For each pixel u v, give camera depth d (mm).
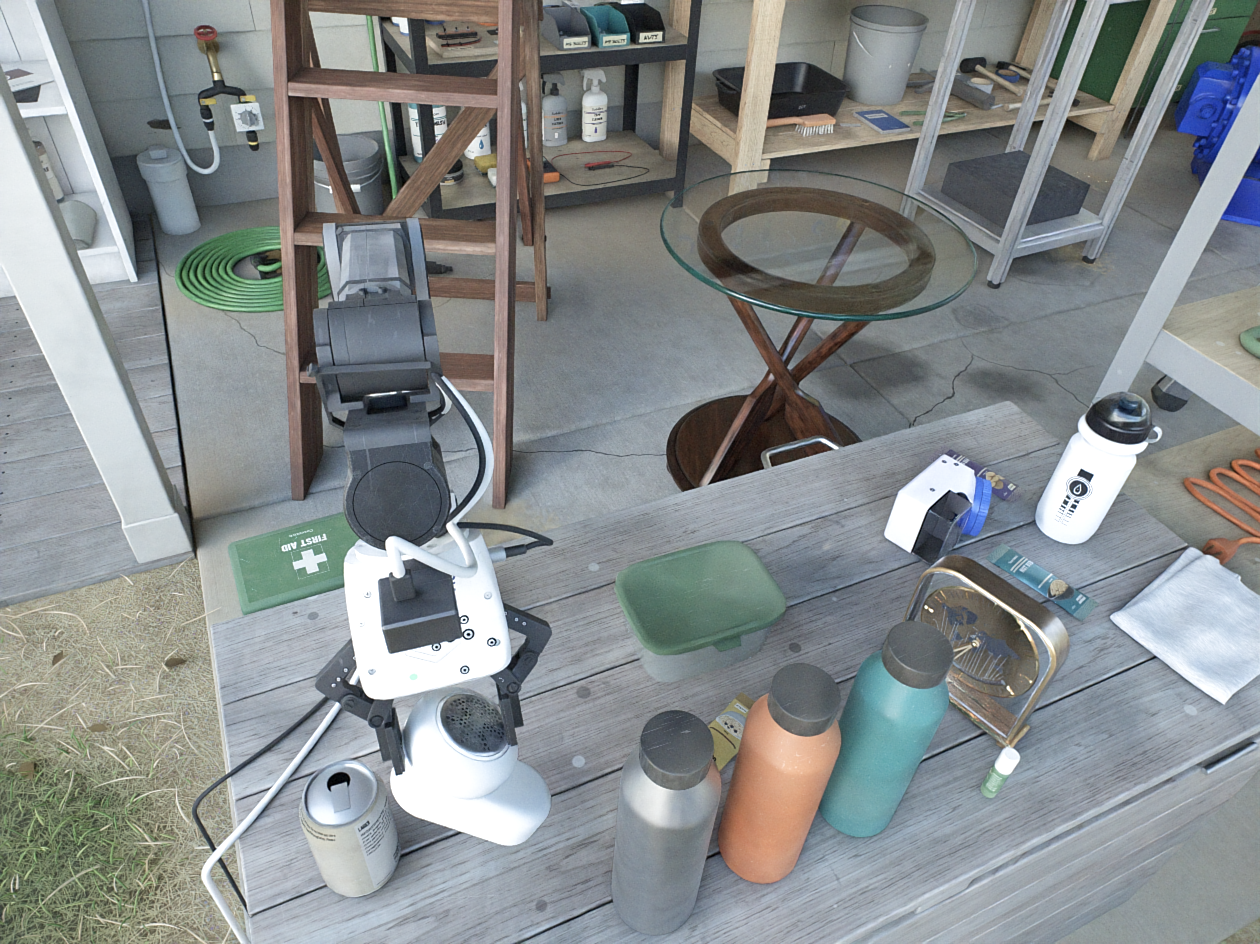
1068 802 838
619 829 658
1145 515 1150
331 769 693
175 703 1544
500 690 626
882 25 3177
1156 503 1321
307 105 1846
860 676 704
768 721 647
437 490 498
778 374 1833
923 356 2502
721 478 1946
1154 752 885
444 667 589
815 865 778
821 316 1443
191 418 2114
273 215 2914
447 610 489
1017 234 2702
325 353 516
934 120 2843
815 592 1017
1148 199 3421
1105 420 992
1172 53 2560
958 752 871
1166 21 3359
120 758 1463
